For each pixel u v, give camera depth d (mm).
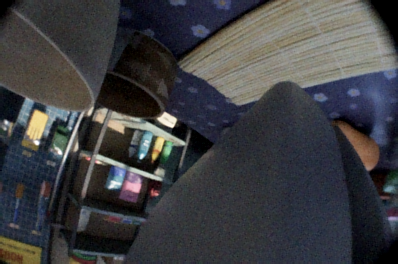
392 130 206
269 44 172
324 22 117
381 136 238
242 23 158
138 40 210
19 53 150
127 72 202
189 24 187
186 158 2361
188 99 364
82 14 70
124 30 207
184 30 197
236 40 178
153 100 324
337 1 91
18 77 157
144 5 170
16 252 954
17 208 983
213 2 150
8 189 996
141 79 212
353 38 114
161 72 233
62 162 1254
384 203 328
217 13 163
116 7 105
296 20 130
